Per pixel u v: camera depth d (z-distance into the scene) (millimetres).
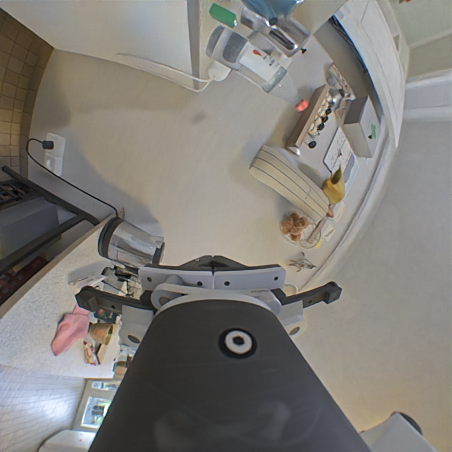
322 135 452
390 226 608
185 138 353
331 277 980
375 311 480
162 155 356
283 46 125
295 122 405
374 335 388
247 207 516
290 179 405
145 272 53
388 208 652
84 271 189
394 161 613
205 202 465
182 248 521
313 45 223
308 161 495
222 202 482
